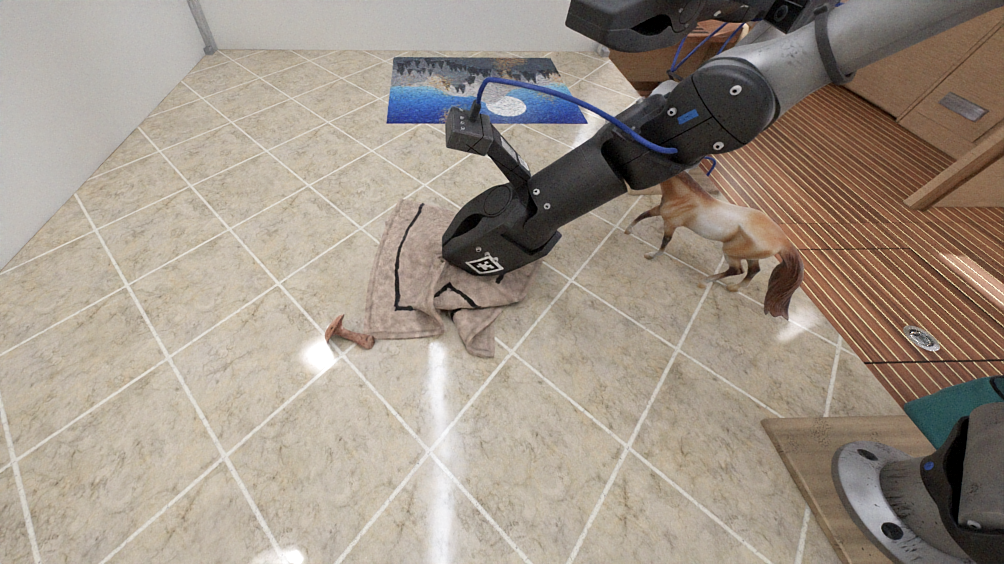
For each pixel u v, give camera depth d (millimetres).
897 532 309
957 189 1707
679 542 322
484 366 425
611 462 362
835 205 1791
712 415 393
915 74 2231
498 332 454
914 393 1186
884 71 2380
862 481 331
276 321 460
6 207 513
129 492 340
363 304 478
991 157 1546
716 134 269
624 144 333
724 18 456
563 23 989
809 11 312
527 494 343
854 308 1398
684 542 322
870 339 1313
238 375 414
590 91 884
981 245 1627
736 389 412
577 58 1013
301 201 608
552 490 346
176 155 688
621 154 340
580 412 393
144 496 338
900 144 2159
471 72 942
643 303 485
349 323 460
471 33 1002
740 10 445
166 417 383
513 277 500
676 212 464
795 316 476
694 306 484
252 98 837
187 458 359
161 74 822
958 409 1011
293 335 448
